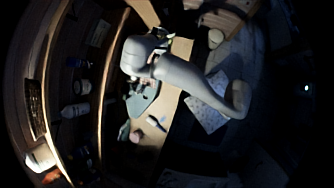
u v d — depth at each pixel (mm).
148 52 241
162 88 962
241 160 1182
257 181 655
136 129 1051
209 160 1376
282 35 693
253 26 1339
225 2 698
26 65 170
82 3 372
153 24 802
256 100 1475
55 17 196
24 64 152
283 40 703
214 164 1275
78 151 516
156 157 1024
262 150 1039
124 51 231
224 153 1675
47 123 228
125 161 1134
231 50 1559
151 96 902
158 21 727
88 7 436
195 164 1274
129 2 495
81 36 513
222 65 1628
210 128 906
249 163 1213
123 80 1049
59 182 301
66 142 532
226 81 849
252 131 1506
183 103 1831
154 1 680
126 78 947
